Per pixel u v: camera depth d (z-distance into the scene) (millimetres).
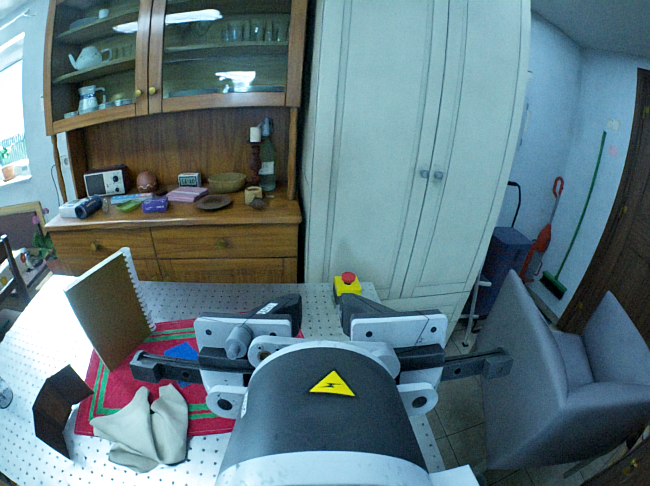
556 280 1671
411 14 631
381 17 633
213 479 344
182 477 332
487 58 715
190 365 107
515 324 843
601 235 1277
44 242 973
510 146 892
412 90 760
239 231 995
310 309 769
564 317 1581
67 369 361
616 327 712
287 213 996
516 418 617
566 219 1603
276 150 1257
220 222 944
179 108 844
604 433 429
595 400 423
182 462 358
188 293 777
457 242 1078
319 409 57
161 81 780
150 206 932
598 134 1189
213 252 1020
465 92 776
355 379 70
